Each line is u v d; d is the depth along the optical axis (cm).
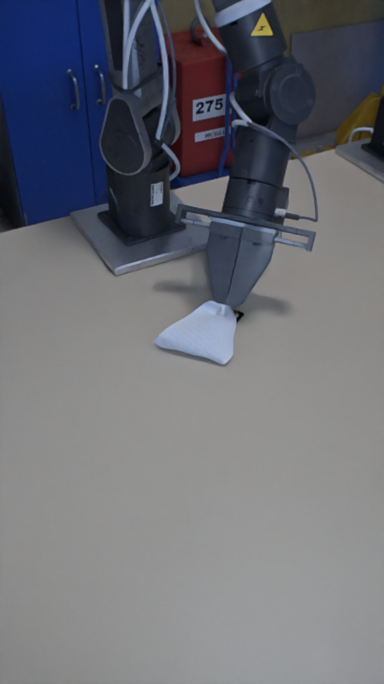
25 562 48.0
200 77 199.6
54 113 184.7
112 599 46.0
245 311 71.6
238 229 65.1
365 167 98.2
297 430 58.5
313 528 50.7
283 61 62.3
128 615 45.1
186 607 45.7
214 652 43.3
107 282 75.3
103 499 52.4
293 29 252.7
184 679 42.0
